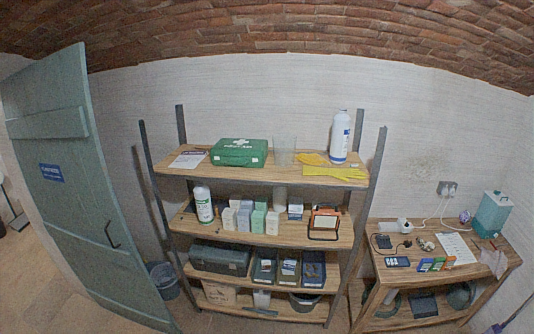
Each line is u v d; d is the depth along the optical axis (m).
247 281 1.369
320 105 1.208
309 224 1.183
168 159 1.181
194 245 1.418
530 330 0.596
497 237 1.096
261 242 1.160
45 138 0.741
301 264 1.501
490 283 1.048
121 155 1.536
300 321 1.492
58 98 0.644
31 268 1.617
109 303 1.326
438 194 1.280
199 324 1.531
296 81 1.171
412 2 0.581
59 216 0.972
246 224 1.196
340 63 1.096
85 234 0.979
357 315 1.397
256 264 1.495
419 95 1.092
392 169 1.305
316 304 1.614
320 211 1.136
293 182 0.982
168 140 1.425
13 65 0.748
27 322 1.048
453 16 0.575
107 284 1.202
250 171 1.052
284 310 1.576
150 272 1.808
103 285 1.230
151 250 1.972
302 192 1.457
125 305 1.303
